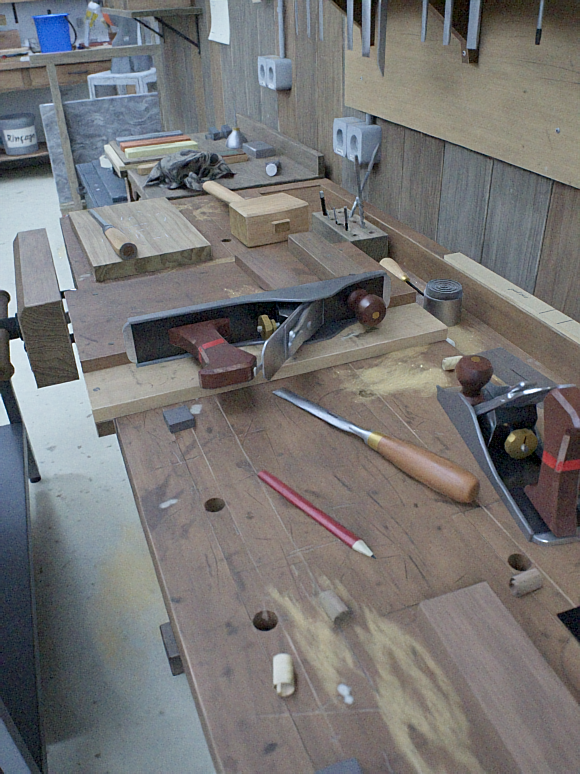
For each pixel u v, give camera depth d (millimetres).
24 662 1167
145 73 4122
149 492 619
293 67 1704
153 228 1178
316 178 1626
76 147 3572
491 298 985
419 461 606
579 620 479
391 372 787
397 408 725
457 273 1055
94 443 2097
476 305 1026
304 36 1597
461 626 453
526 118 898
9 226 3997
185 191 1541
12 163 5280
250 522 582
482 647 437
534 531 551
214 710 432
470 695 415
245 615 497
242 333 814
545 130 870
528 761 370
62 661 1423
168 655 1355
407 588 515
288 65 1709
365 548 545
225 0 2082
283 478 631
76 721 1303
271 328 778
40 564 1666
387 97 1230
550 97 847
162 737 1272
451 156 1151
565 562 530
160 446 679
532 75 867
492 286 980
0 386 1745
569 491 536
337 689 443
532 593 505
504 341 967
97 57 3308
